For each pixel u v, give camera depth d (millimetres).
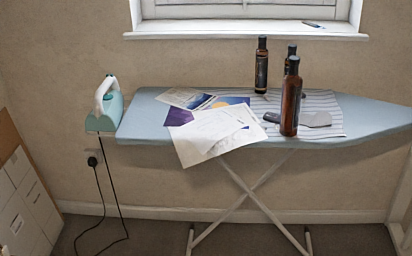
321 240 1881
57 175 1944
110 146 1800
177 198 1963
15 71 1602
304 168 1788
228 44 1467
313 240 1884
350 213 1928
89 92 1637
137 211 2025
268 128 1241
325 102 1375
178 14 1565
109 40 1491
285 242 1884
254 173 1827
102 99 1329
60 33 1486
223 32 1414
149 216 2039
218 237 1931
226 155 1776
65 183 1973
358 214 1925
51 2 1413
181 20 1558
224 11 1544
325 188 1852
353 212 1927
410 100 1538
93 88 1624
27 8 1432
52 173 1939
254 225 1993
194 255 1834
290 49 1253
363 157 1727
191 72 1547
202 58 1509
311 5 1506
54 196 2041
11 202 1590
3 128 1607
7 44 1528
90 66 1564
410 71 1463
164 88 1506
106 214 2062
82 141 1797
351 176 1797
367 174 1784
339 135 1186
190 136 1210
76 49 1523
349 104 1361
